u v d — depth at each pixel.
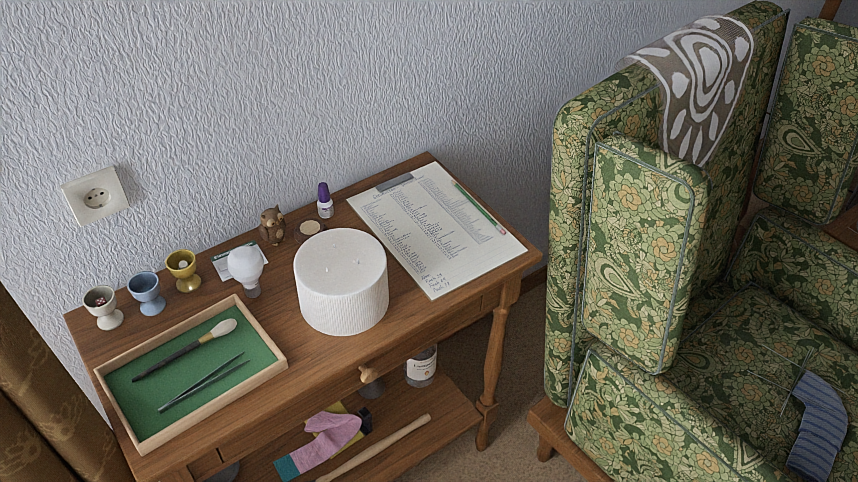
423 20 1.240
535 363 1.978
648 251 1.072
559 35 1.500
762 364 1.468
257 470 1.534
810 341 1.512
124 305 1.146
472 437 1.815
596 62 1.648
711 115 1.303
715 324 1.547
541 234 2.011
